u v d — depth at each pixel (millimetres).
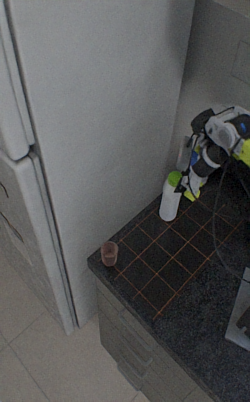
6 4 532
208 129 734
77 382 1564
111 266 925
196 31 986
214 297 881
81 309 1529
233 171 1133
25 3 540
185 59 1069
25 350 1644
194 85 1096
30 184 795
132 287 890
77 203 997
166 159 1305
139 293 880
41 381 1561
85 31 666
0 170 845
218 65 991
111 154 986
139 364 1218
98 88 787
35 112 686
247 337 812
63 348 1654
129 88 876
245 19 850
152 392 1304
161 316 846
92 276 1408
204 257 950
